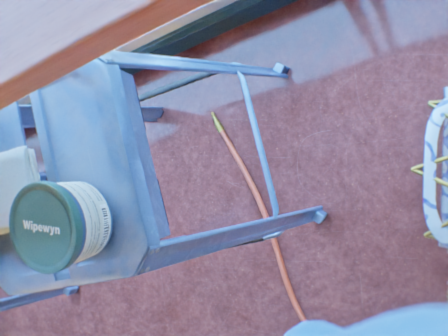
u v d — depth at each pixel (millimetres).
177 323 1465
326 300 1276
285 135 1302
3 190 660
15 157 650
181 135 1429
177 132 1434
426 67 1148
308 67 1268
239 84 1348
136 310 1524
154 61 747
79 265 647
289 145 1299
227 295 1393
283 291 1324
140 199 608
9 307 1387
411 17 1155
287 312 1322
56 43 253
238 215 1368
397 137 1185
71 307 1634
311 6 1256
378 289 1220
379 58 1193
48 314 1681
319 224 1276
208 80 1386
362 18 1204
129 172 607
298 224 1147
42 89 662
